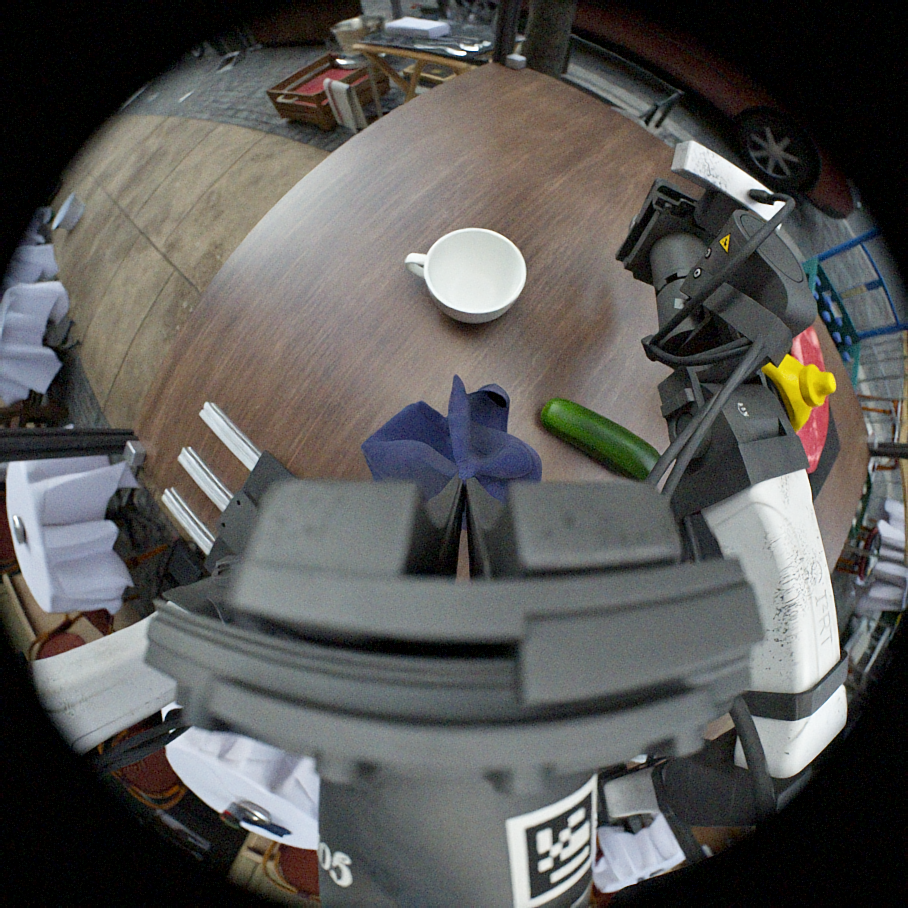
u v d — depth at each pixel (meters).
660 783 0.138
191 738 0.485
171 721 0.099
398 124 0.327
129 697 0.085
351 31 0.409
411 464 0.214
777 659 0.086
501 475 0.151
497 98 0.321
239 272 0.340
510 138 0.327
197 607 0.159
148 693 0.099
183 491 0.354
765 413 0.134
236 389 0.347
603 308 0.340
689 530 0.165
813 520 0.101
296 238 0.338
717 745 0.107
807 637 0.074
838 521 0.350
